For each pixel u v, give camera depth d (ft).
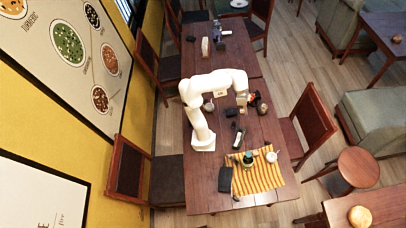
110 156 4.097
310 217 4.058
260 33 7.555
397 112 5.566
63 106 2.846
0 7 1.935
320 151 6.583
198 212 3.530
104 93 4.048
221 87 2.798
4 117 1.957
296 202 5.847
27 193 2.053
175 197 4.651
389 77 8.056
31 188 2.115
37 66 2.399
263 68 8.582
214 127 4.360
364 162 4.170
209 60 5.413
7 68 2.037
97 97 3.773
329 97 7.655
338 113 6.678
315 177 5.301
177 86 8.356
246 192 3.653
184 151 4.129
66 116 2.942
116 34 4.822
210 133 4.008
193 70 5.257
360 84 7.925
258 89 4.804
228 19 6.405
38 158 2.335
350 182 3.991
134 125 5.554
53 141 2.621
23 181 2.029
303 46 9.229
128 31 5.749
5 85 2.000
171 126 7.405
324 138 4.079
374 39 6.159
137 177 4.398
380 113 5.543
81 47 3.380
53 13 2.736
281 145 4.067
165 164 5.070
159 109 7.826
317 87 7.929
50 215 2.309
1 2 1.948
